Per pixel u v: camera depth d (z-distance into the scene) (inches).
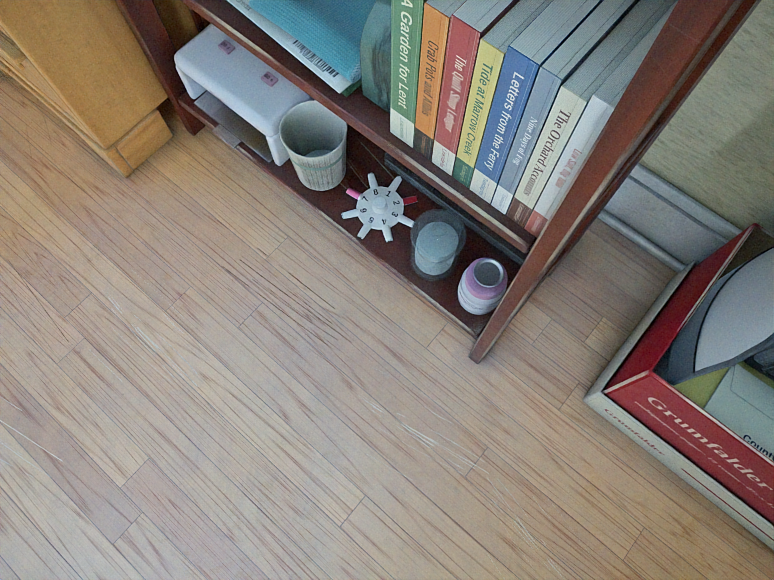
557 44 14.24
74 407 34.56
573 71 14.28
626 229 37.58
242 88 32.57
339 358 35.49
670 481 33.00
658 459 33.18
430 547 31.90
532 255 20.06
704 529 32.15
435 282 32.72
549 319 36.27
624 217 37.45
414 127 20.33
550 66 14.01
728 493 30.05
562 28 14.40
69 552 31.90
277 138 32.85
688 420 27.36
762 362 28.05
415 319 36.31
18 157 40.40
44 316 36.48
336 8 22.44
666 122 23.17
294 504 32.68
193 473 33.27
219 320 36.34
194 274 37.39
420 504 32.65
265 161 35.43
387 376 35.10
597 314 36.36
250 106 32.17
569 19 14.50
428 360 35.42
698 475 30.93
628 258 37.63
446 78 16.90
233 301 36.76
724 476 29.35
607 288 36.94
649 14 14.74
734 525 32.21
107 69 33.27
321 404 34.56
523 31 14.38
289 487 32.99
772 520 29.39
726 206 31.77
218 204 39.09
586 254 37.74
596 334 35.93
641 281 37.09
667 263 37.09
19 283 37.24
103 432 34.06
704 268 31.57
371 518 32.42
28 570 31.61
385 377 35.08
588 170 14.66
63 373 35.25
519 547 31.88
